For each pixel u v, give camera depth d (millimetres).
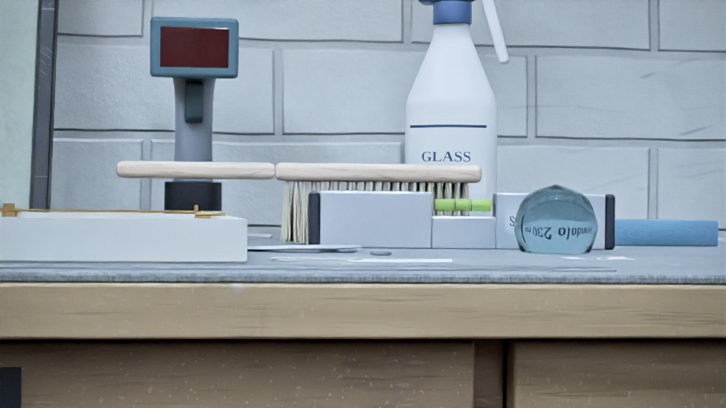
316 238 997
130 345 651
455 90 1146
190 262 728
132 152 1242
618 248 1061
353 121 1267
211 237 729
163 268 663
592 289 657
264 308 638
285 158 1259
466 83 1148
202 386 655
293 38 1260
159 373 653
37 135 1146
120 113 1240
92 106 1237
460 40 1159
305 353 661
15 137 1155
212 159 1165
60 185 1234
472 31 1280
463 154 1143
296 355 661
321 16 1263
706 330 664
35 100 1158
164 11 1245
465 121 1143
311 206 997
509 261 799
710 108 1309
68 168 1235
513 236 1010
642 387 682
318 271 661
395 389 667
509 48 1285
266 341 660
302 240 1059
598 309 657
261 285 638
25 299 624
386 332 645
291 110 1260
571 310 656
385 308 645
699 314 664
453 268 681
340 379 663
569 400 677
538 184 1288
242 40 1254
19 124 1159
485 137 1148
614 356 680
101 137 1238
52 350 646
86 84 1237
